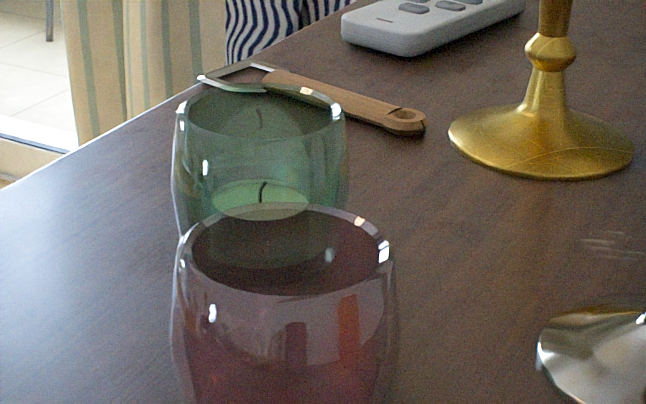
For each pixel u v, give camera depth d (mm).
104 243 460
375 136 570
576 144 542
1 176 2498
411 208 498
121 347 392
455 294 432
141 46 1922
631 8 802
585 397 366
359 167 535
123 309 415
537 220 491
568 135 545
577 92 638
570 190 520
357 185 517
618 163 540
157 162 534
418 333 407
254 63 655
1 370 377
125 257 450
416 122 568
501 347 400
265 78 619
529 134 545
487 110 584
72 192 502
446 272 447
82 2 2000
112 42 2046
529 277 445
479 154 543
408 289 435
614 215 497
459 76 655
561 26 538
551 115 551
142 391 369
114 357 387
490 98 624
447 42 697
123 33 2044
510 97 627
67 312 412
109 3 2015
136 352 390
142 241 463
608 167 535
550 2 533
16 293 422
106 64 2060
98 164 530
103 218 480
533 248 467
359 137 568
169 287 430
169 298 423
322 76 648
